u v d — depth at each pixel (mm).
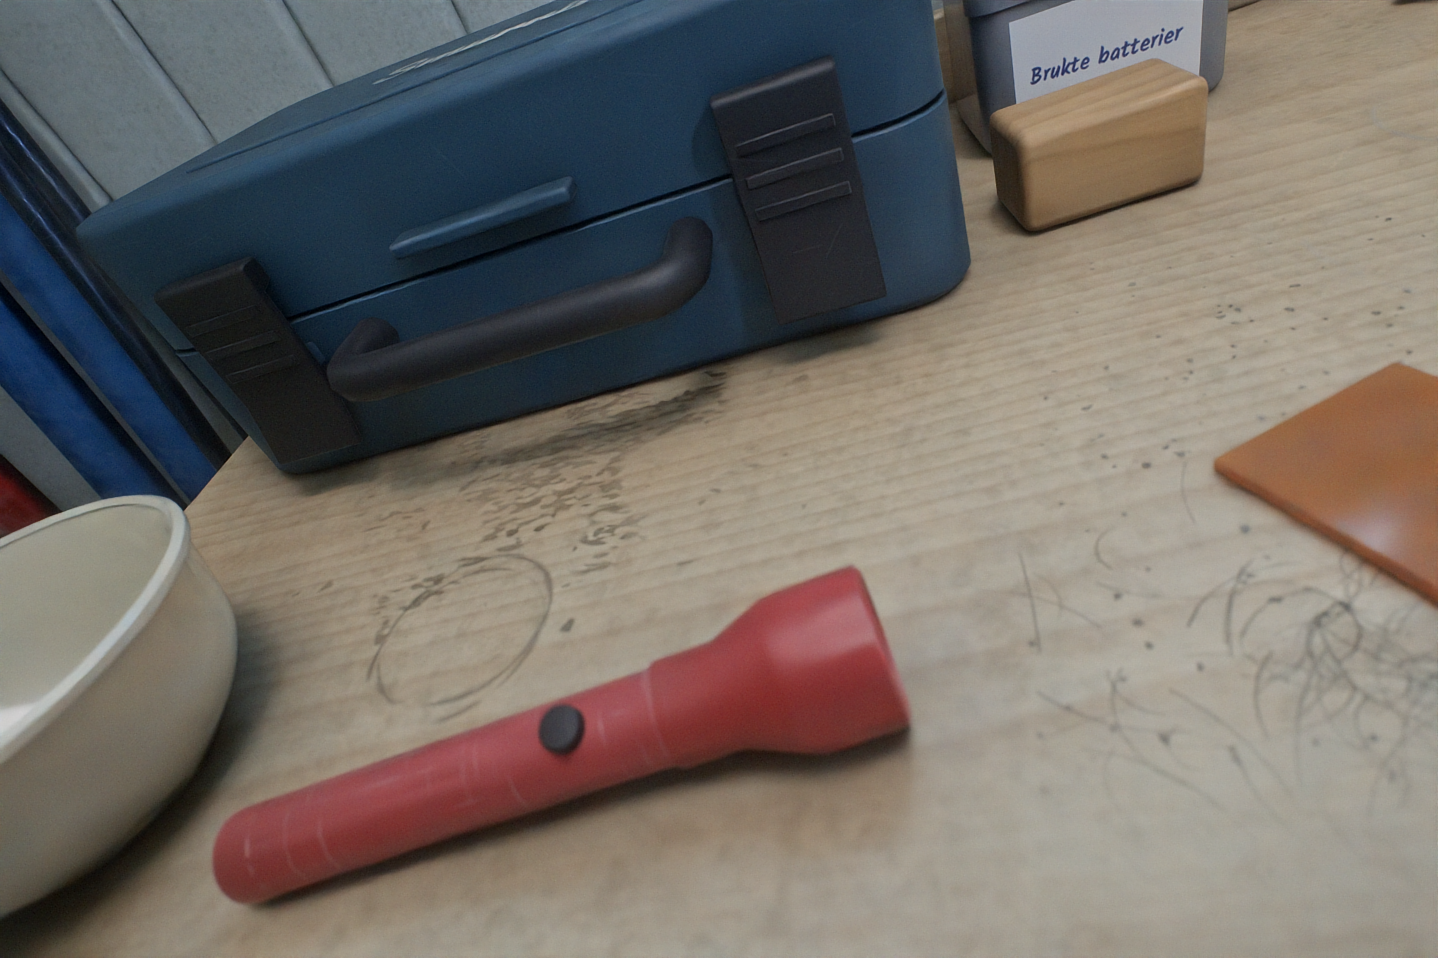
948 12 393
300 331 309
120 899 203
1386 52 339
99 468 596
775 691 153
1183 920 128
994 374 254
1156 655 164
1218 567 175
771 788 169
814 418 268
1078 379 239
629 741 163
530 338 257
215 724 221
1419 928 118
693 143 261
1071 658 169
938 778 159
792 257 271
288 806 179
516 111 256
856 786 163
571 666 215
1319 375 209
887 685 150
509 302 299
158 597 197
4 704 253
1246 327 233
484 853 179
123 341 475
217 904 192
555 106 255
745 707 156
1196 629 165
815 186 256
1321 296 233
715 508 247
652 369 317
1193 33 344
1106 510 197
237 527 342
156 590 197
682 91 251
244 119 498
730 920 150
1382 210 255
